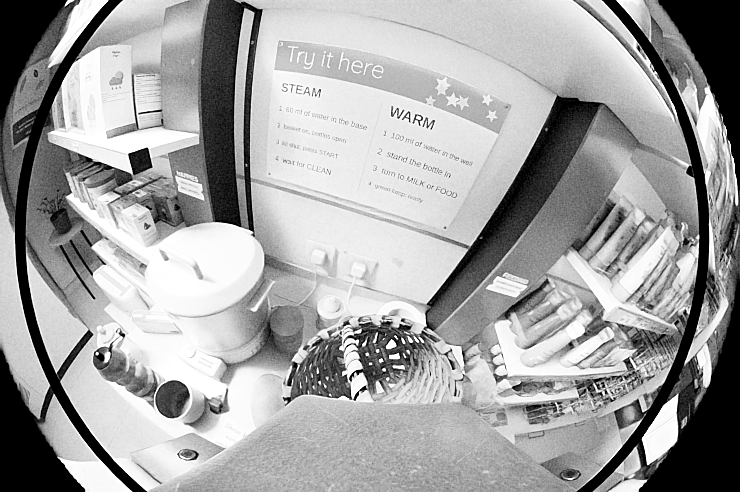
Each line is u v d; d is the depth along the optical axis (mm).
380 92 315
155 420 209
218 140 367
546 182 286
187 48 215
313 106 346
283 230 547
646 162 186
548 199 274
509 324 483
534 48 156
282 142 397
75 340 501
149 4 121
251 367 381
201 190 388
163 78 246
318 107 346
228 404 301
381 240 508
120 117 226
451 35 227
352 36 269
